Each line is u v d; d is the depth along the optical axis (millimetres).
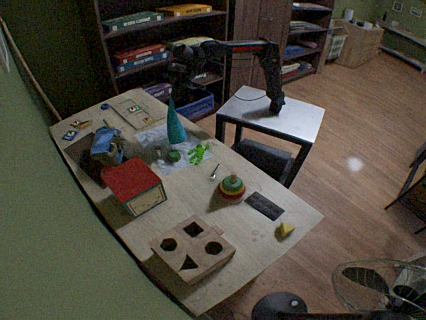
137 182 729
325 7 2041
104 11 1184
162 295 549
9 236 114
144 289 414
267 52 826
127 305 226
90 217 580
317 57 2742
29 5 831
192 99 2216
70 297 127
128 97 1270
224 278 663
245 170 938
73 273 172
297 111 1206
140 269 652
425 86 3226
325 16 2209
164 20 1232
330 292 1204
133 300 269
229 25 1544
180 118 1141
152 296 416
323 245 1431
